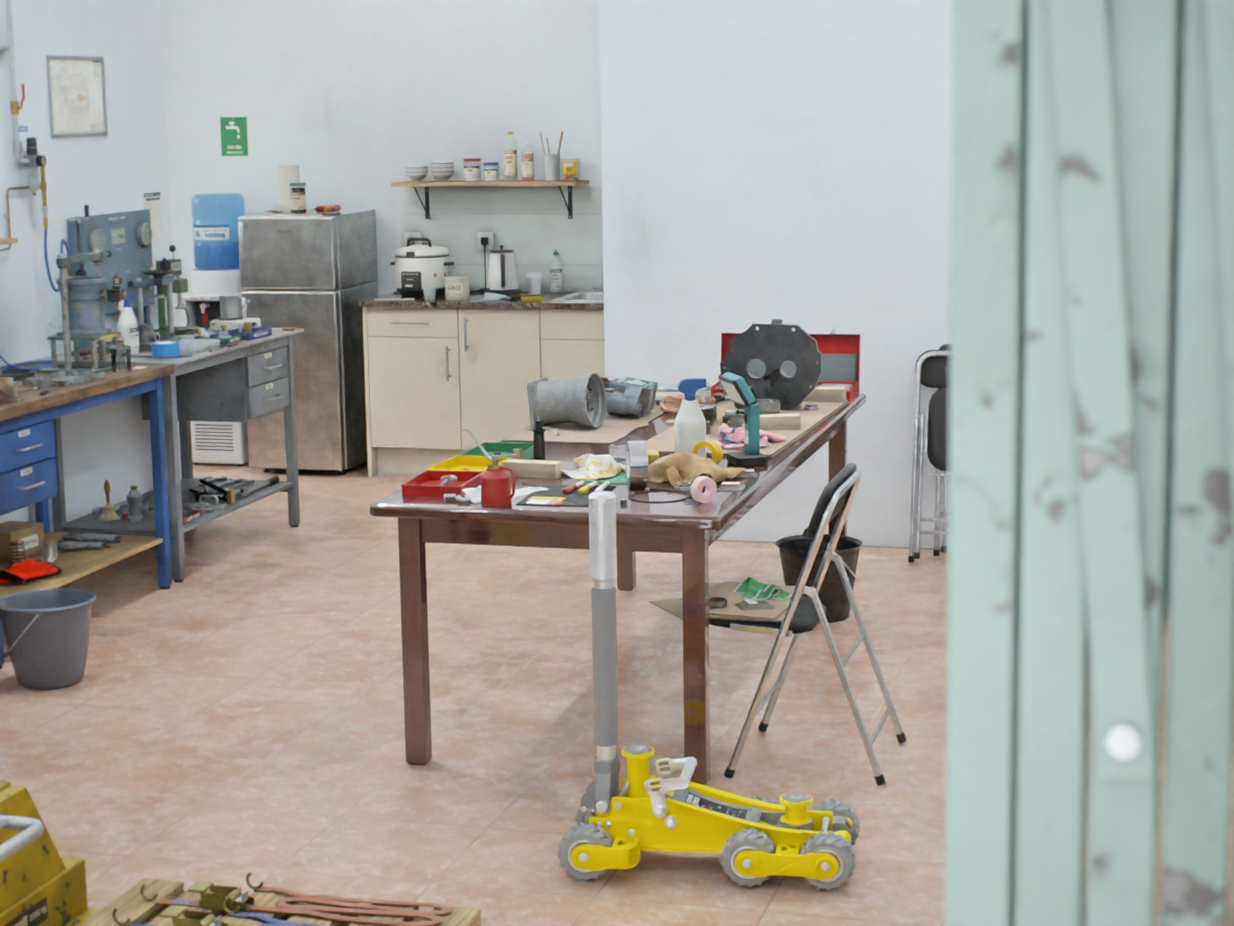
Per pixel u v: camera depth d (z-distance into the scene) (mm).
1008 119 626
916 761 6019
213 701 6733
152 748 6252
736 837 5060
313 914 4626
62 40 8529
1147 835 650
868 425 8779
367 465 11019
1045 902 662
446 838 5455
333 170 11054
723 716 6485
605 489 6032
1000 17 622
